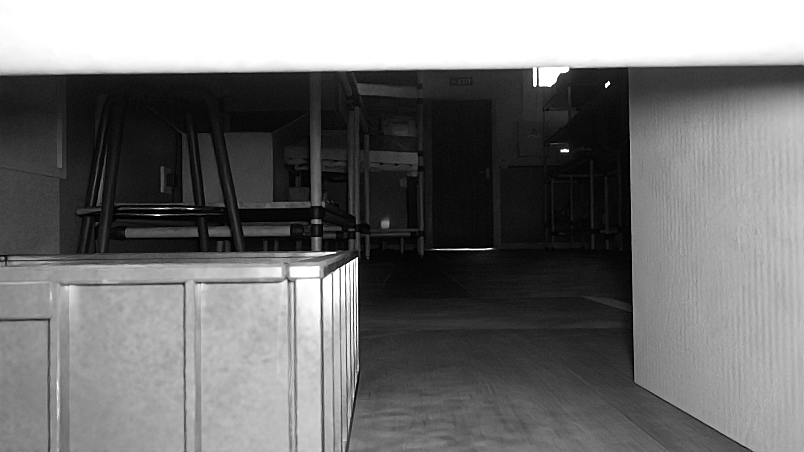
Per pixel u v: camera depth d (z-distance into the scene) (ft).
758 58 0.580
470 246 33.353
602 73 26.028
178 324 0.691
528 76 33.489
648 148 1.629
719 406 1.288
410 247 33.323
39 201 5.588
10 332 0.687
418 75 14.501
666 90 1.518
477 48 0.567
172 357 0.691
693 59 0.581
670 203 1.504
